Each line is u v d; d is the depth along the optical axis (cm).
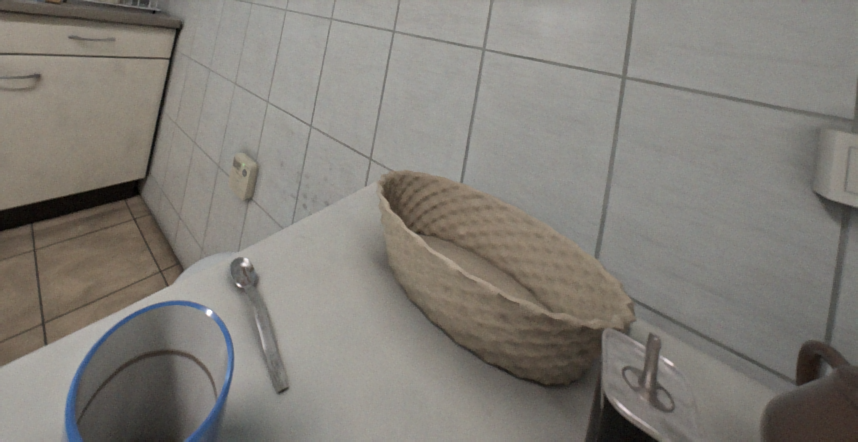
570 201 46.4
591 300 31.7
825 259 31.3
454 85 60.8
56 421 18.9
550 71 51.0
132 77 134.4
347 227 44.6
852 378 19.1
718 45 39.4
